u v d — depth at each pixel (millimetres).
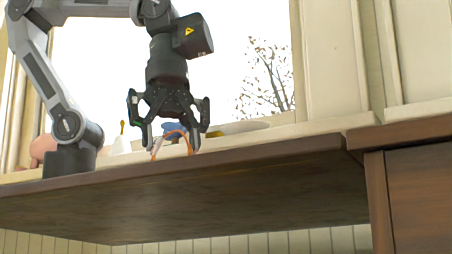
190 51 943
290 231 1069
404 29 1061
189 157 595
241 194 710
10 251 1385
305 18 1167
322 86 1105
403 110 971
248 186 668
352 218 899
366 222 939
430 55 1024
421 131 494
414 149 504
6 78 1561
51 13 1057
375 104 1064
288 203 772
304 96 1190
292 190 693
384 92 1063
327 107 1087
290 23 1258
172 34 963
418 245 479
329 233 1034
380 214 501
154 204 762
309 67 1130
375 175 513
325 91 1099
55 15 1065
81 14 1054
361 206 802
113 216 845
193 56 953
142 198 723
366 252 994
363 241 1002
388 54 1081
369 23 1118
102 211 805
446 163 488
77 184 656
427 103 955
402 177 502
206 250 1139
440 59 1013
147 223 911
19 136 1546
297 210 823
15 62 1594
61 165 919
